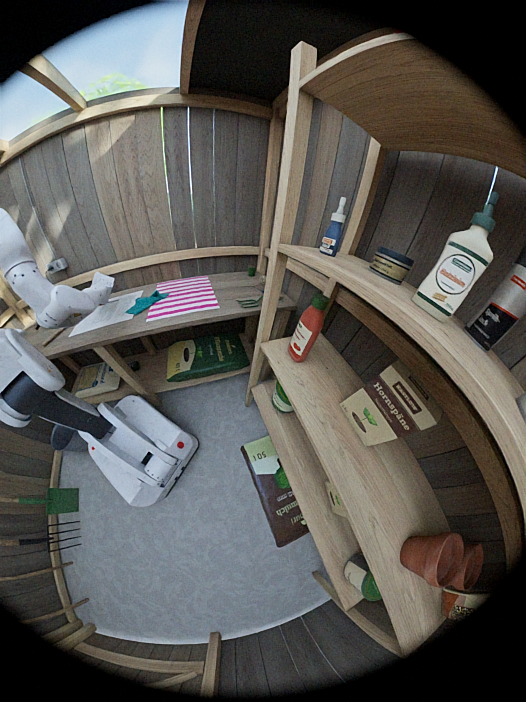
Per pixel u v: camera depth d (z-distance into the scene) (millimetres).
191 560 412
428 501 147
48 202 295
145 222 652
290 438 690
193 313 661
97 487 611
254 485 751
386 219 267
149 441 635
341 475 269
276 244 329
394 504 182
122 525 482
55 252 498
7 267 107
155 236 736
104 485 638
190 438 774
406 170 139
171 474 649
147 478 524
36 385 227
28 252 141
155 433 699
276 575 352
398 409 226
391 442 306
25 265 144
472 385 52
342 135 210
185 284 894
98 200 450
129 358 1289
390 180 193
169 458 628
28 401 202
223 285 889
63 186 291
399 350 327
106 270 725
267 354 557
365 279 179
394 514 163
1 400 132
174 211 668
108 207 501
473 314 131
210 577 340
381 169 180
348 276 180
